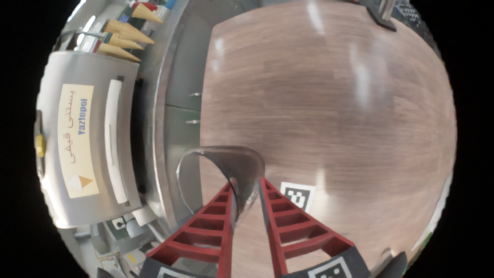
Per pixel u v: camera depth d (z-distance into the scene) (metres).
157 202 0.239
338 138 0.126
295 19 0.137
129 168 0.235
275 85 0.164
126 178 0.221
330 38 0.116
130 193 0.225
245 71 0.186
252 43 0.177
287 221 0.057
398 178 0.070
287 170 0.159
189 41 0.273
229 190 0.080
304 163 0.148
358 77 0.105
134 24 0.327
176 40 0.224
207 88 0.226
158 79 0.209
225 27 0.206
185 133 0.316
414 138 0.053
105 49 0.121
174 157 0.282
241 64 0.189
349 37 0.099
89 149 0.119
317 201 0.137
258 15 0.168
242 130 0.191
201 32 0.305
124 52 0.195
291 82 0.153
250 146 0.185
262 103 0.174
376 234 0.071
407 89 0.055
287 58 0.152
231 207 0.065
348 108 0.118
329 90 0.129
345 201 0.117
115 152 0.147
